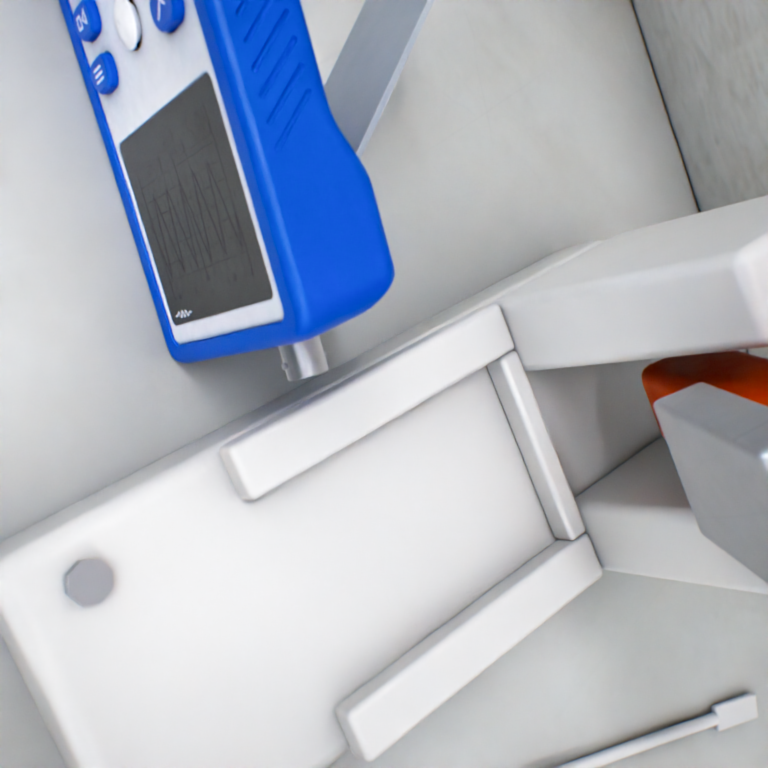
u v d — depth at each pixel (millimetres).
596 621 386
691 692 410
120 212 294
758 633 434
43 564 248
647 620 400
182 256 270
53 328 282
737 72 389
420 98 355
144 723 260
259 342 245
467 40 368
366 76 280
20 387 277
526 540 331
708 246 265
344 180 231
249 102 219
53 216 284
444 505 314
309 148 227
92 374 287
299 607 285
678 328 266
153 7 234
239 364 312
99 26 268
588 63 400
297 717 283
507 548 326
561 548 328
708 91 402
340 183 230
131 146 276
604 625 388
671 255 274
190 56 232
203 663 269
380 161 344
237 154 227
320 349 256
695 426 233
